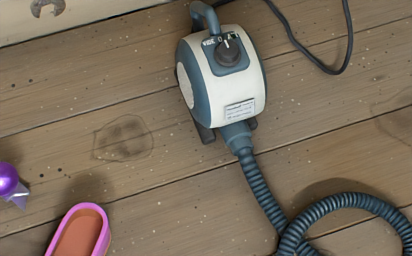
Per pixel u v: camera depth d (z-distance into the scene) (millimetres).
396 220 1013
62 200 1013
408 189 1054
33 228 994
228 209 1023
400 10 1177
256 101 981
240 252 1000
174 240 1000
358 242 1017
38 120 1058
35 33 1103
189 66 968
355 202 1013
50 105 1069
